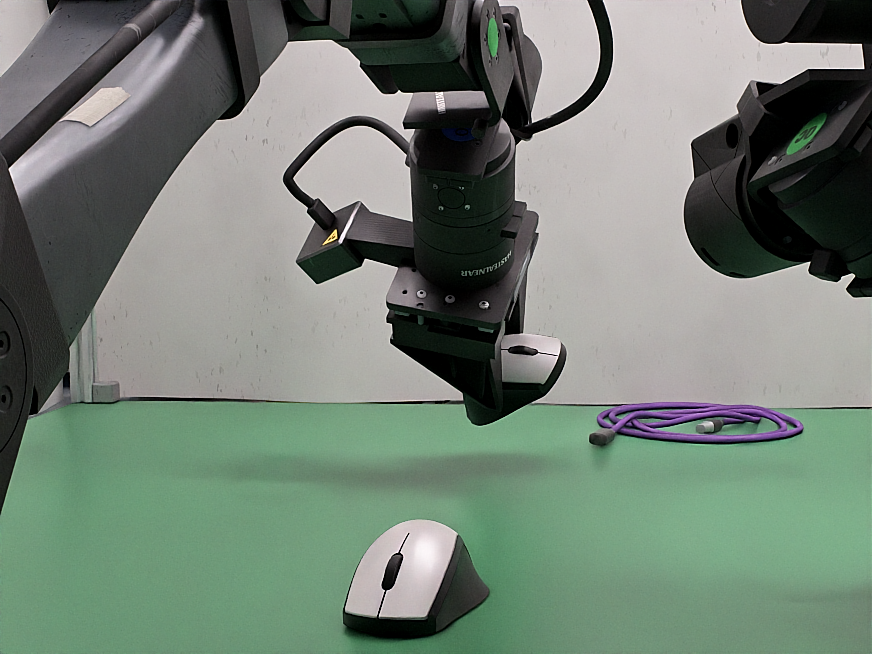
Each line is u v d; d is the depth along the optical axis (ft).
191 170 4.289
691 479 3.091
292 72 4.160
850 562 2.418
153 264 4.347
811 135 2.023
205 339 4.339
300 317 4.224
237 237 4.274
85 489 3.089
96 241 1.339
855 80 2.030
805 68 3.915
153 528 2.733
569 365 4.119
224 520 2.788
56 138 1.312
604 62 2.350
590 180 4.055
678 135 4.028
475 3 2.527
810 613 2.144
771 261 2.209
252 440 3.636
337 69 4.140
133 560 2.505
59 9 1.585
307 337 4.223
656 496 2.934
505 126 2.777
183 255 4.324
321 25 1.817
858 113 1.931
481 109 2.689
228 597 2.274
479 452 3.431
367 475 3.187
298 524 2.746
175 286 4.340
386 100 4.149
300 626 2.121
